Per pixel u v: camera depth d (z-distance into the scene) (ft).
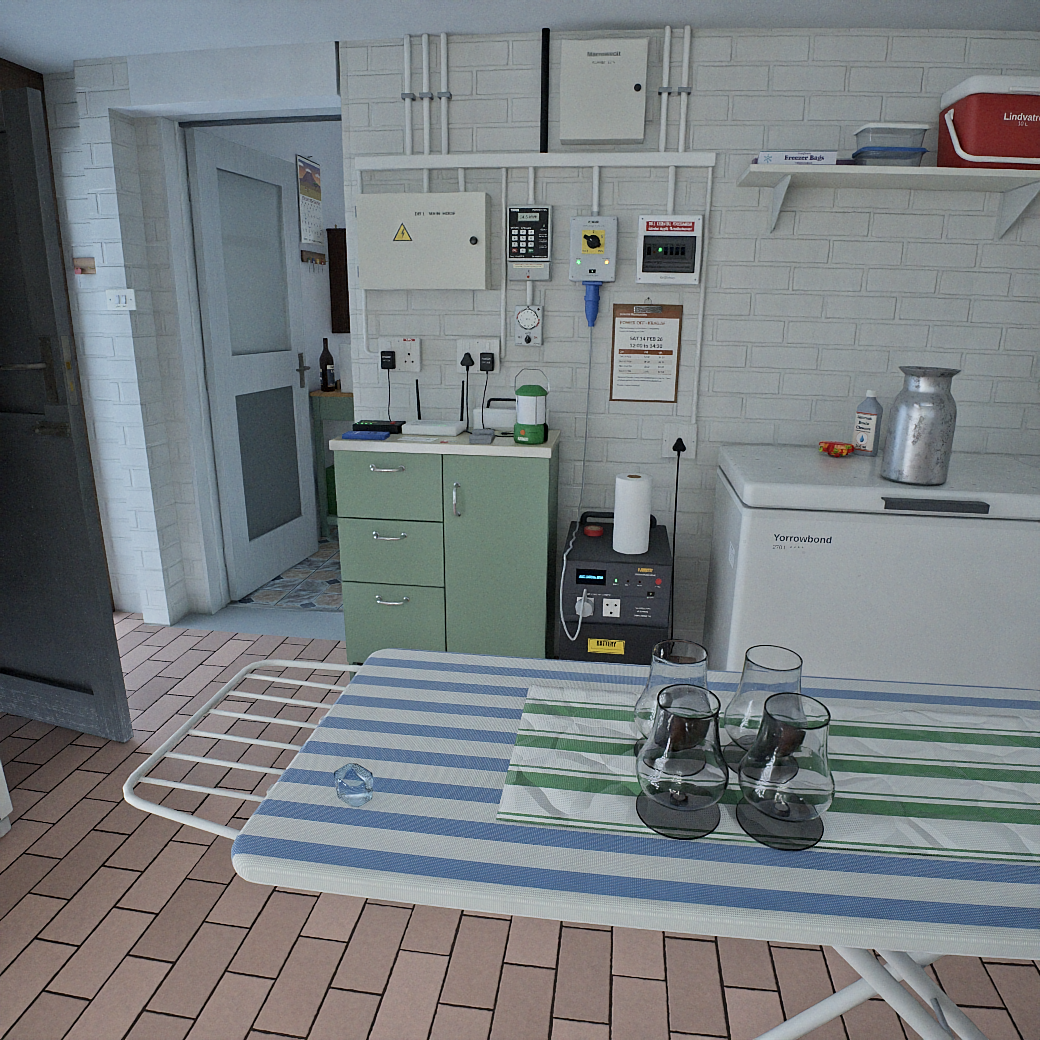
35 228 5.724
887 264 7.409
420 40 7.384
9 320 6.141
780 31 6.945
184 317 9.150
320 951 4.814
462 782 2.094
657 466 8.308
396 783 2.084
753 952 4.846
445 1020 4.343
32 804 6.160
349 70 7.550
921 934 1.577
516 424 7.427
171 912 5.088
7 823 5.732
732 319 7.763
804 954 4.824
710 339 7.849
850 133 7.117
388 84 7.542
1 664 7.404
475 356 8.116
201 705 7.844
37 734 7.201
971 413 7.702
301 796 2.017
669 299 7.790
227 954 4.761
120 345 8.737
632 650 7.195
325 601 10.732
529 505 7.455
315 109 8.205
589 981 4.628
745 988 4.573
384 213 7.593
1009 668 6.294
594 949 4.874
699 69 7.135
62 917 4.991
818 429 7.962
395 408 8.515
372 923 5.059
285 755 6.995
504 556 7.645
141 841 5.780
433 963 4.746
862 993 2.691
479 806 1.992
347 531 7.797
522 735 2.314
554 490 8.028
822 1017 2.745
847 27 6.843
